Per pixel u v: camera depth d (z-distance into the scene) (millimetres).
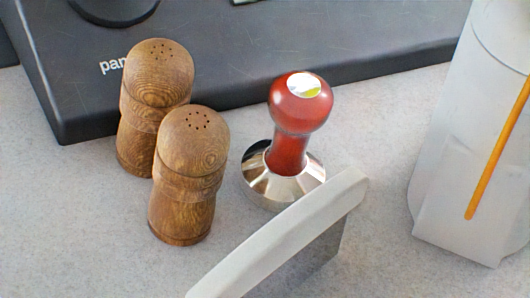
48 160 1031
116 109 1040
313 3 1123
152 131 996
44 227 994
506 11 895
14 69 1081
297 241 918
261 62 1087
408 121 1110
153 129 995
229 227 1018
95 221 1004
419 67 1147
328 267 1010
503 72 915
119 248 992
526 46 894
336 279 1004
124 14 1067
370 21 1129
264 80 1082
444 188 997
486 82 929
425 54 1138
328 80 1112
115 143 1051
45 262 975
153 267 987
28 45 1054
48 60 1044
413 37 1132
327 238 981
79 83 1042
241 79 1076
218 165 948
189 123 938
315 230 931
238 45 1089
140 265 986
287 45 1100
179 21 1086
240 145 1068
